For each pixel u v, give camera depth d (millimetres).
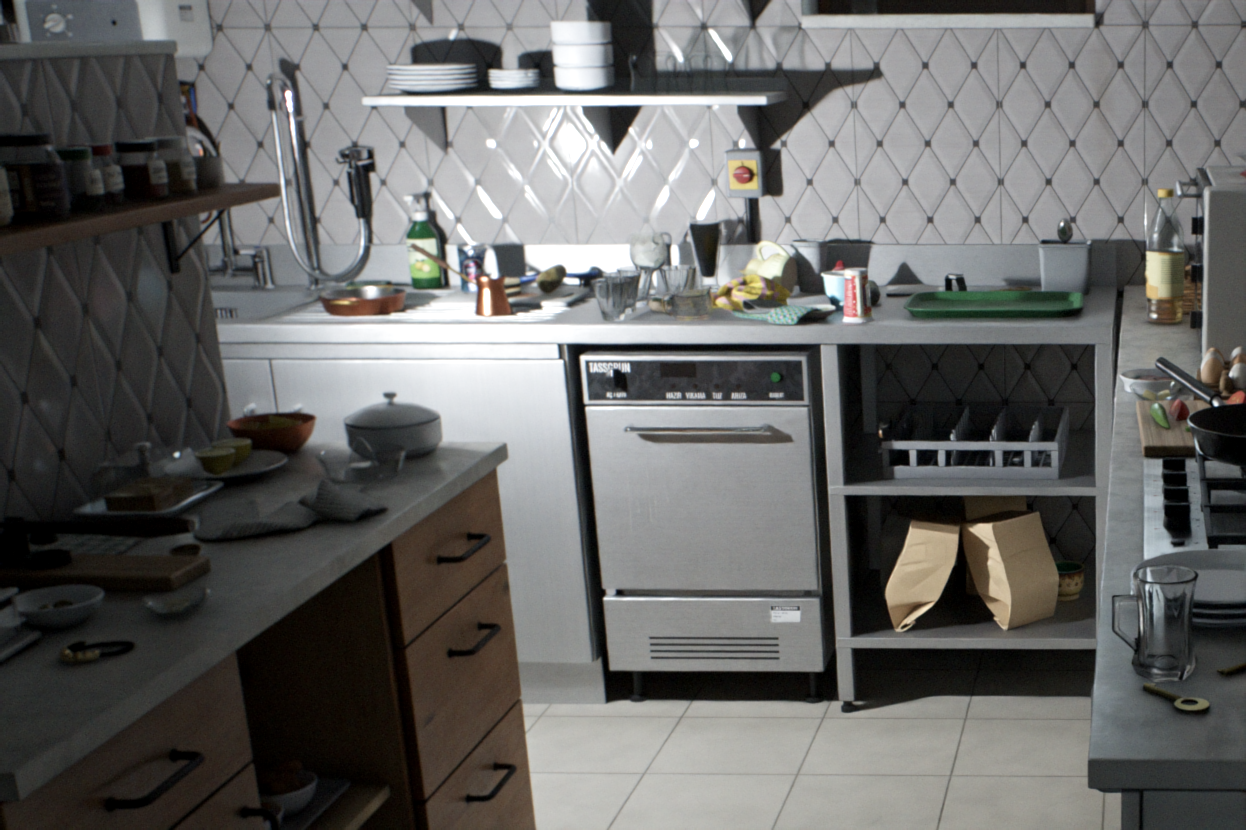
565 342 3959
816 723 4178
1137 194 4437
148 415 2719
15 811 1707
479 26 4351
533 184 4464
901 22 4306
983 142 4407
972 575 4261
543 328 3950
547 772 3913
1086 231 4467
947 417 4622
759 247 4332
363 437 2815
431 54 4374
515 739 3070
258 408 4030
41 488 2455
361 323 3978
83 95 2548
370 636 2587
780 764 3951
